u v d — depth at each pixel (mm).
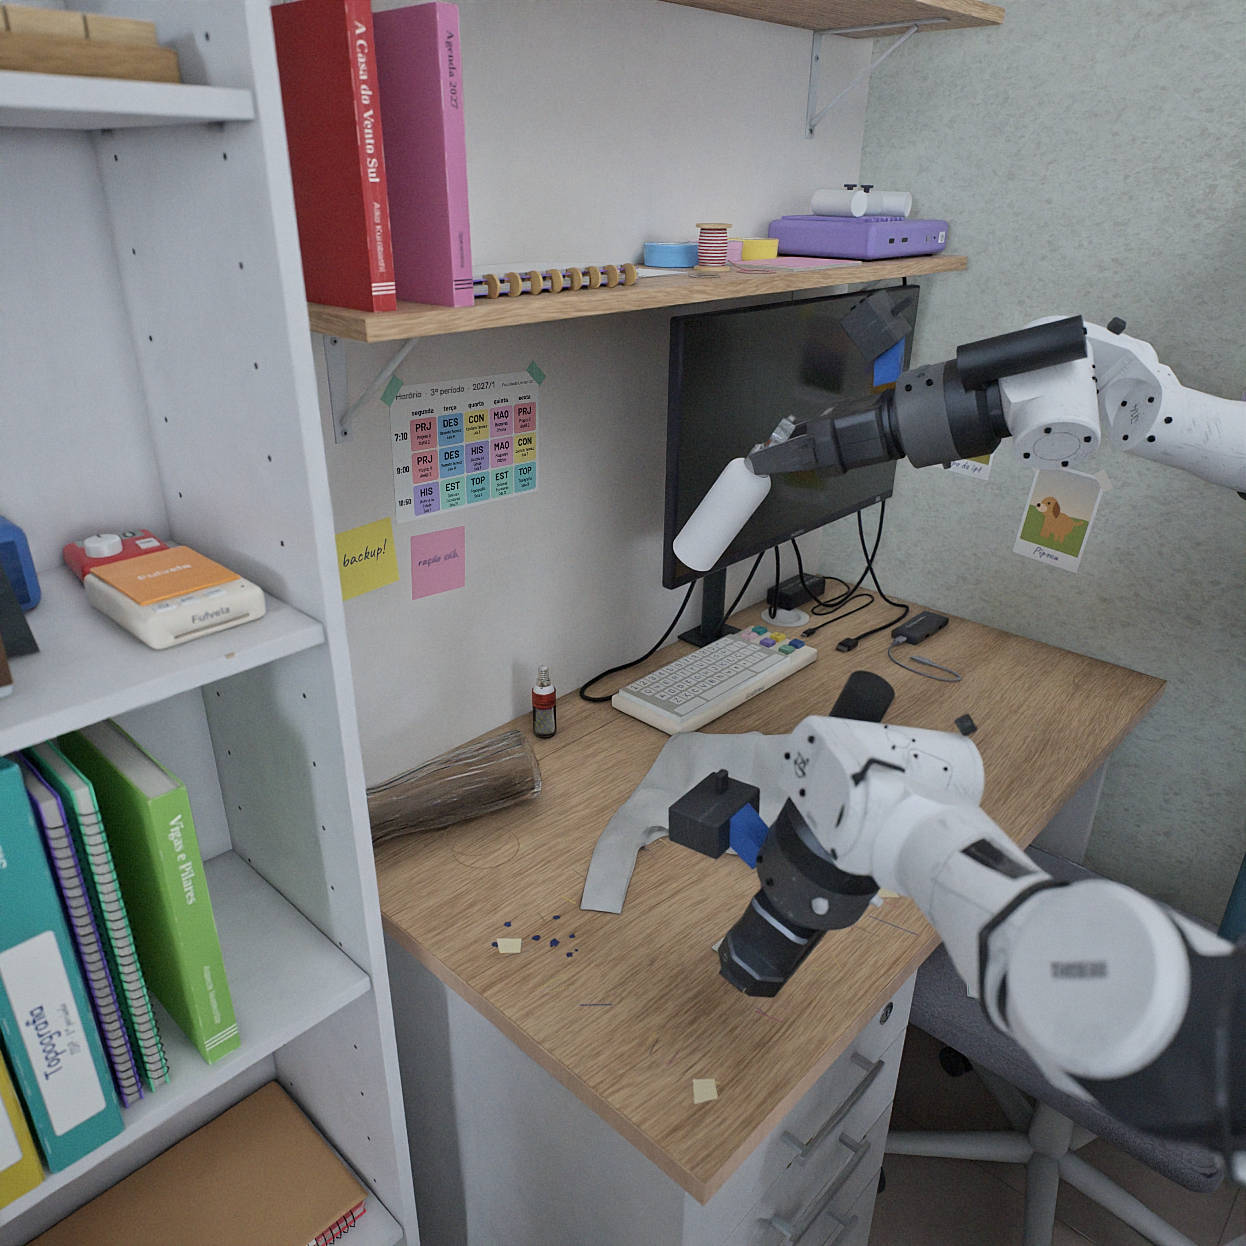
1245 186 1172
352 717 739
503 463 1142
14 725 567
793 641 1436
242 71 559
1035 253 1358
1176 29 1173
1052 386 778
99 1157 695
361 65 681
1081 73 1255
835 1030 817
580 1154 874
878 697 672
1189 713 1400
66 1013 642
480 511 1139
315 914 891
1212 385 1258
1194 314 1248
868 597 1668
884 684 687
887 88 1431
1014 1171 1496
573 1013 831
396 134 765
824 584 1666
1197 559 1332
